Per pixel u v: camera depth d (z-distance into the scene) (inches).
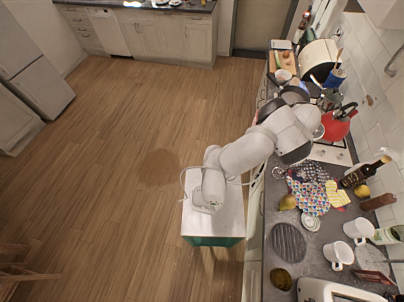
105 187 78.20
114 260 62.73
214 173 25.47
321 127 29.21
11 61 77.65
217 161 25.44
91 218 71.03
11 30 76.01
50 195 77.07
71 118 102.75
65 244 66.14
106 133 95.47
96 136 94.57
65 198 76.06
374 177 36.12
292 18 104.45
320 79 55.66
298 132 18.95
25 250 63.99
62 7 112.89
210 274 59.47
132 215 71.12
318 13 80.01
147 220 69.83
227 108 102.63
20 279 48.61
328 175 38.54
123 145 90.60
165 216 70.43
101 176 81.27
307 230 33.28
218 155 24.34
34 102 89.04
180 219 69.58
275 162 41.49
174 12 98.51
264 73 80.15
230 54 131.44
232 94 109.21
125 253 63.80
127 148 89.49
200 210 37.31
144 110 104.22
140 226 68.69
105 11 107.21
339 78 47.91
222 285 57.74
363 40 46.32
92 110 105.84
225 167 22.84
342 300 24.08
